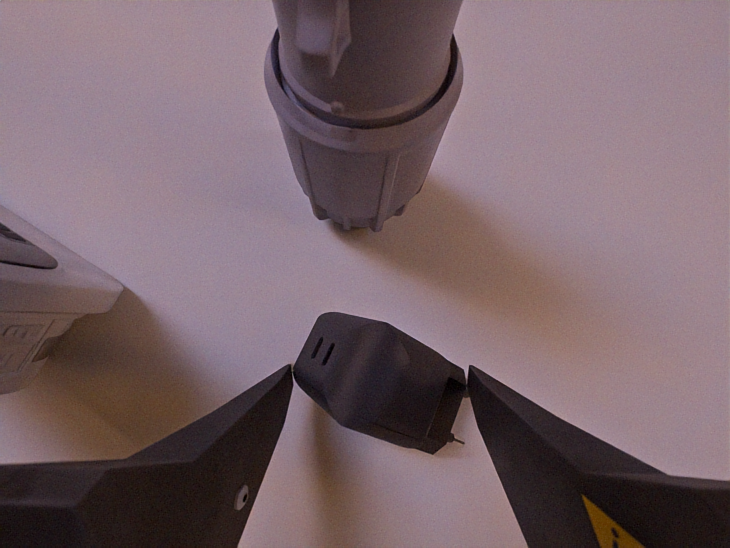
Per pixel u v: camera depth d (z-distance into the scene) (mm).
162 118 168
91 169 161
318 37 52
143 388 136
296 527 124
